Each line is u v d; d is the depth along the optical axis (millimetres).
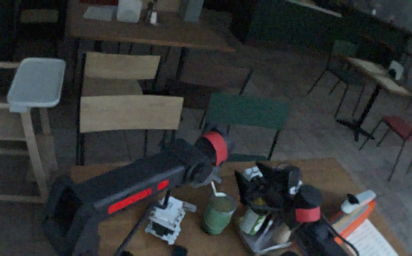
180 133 2671
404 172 3135
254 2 4691
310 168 1399
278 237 981
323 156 2954
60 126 2339
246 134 2915
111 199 439
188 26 2591
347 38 5602
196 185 649
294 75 4507
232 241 972
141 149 2382
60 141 2209
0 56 2516
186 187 1116
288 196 774
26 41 3341
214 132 647
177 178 556
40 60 1551
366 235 1122
